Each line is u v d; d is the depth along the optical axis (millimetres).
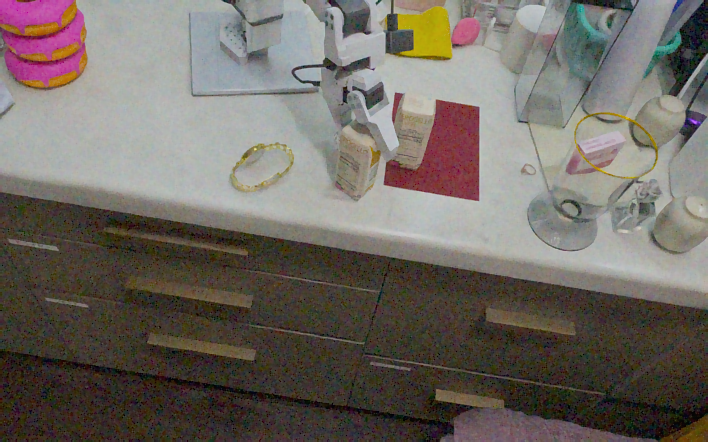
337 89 663
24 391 1335
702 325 855
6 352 1380
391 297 914
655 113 824
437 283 866
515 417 957
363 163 697
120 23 904
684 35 910
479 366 1070
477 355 1036
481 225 757
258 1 772
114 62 854
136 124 791
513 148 842
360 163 697
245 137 799
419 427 1384
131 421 1323
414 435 1372
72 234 884
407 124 726
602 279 750
